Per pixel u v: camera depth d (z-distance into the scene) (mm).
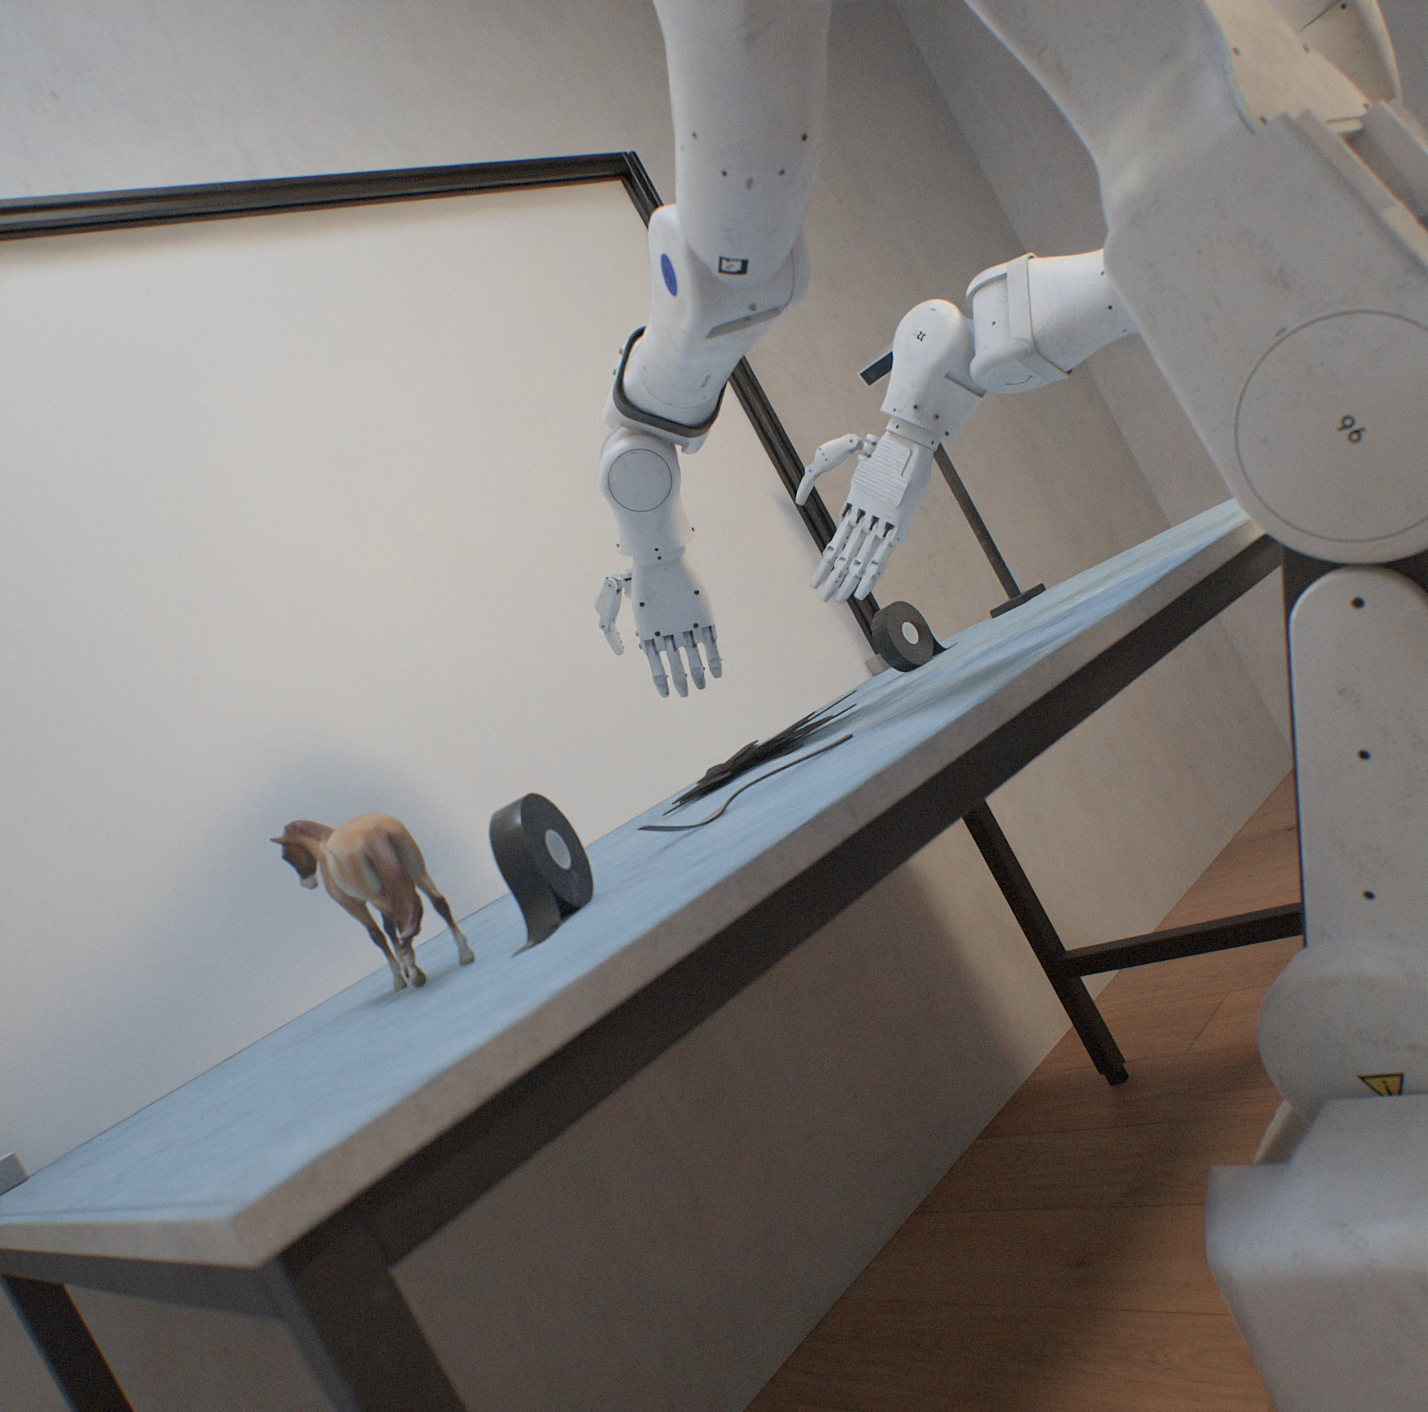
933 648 1539
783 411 2251
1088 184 2866
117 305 1344
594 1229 1523
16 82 1532
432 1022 650
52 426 1261
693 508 1776
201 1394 1215
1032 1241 1599
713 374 989
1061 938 2264
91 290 1331
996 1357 1407
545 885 784
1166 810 2617
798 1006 1833
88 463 1272
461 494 1540
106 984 1134
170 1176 603
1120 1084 1893
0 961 1089
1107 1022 2140
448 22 2035
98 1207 631
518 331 1680
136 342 1344
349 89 1859
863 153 2702
